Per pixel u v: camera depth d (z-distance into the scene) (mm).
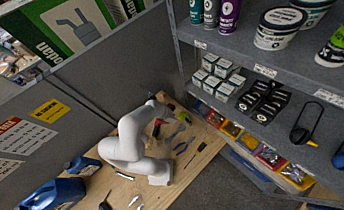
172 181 769
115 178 847
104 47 690
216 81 849
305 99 752
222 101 856
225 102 841
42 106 659
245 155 1050
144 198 755
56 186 695
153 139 838
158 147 893
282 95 692
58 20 610
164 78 1151
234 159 1431
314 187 1232
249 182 1394
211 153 802
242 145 1039
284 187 901
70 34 666
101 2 658
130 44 773
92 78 742
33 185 899
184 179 761
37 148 767
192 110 1363
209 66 868
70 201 748
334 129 648
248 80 899
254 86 755
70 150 933
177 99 1517
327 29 429
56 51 676
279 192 1303
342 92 319
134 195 774
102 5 668
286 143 660
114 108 975
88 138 978
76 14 632
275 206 1258
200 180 1499
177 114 993
